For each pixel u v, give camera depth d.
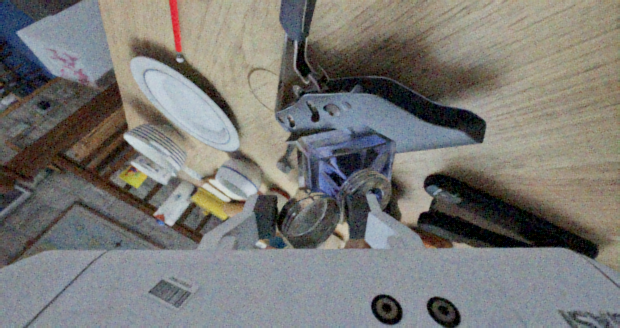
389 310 0.064
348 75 0.222
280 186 0.553
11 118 1.826
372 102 0.186
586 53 0.136
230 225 0.104
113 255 0.080
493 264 0.077
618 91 0.143
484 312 0.064
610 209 0.209
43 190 1.867
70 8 1.185
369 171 0.140
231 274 0.073
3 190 1.070
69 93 2.024
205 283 0.070
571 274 0.074
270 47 0.237
